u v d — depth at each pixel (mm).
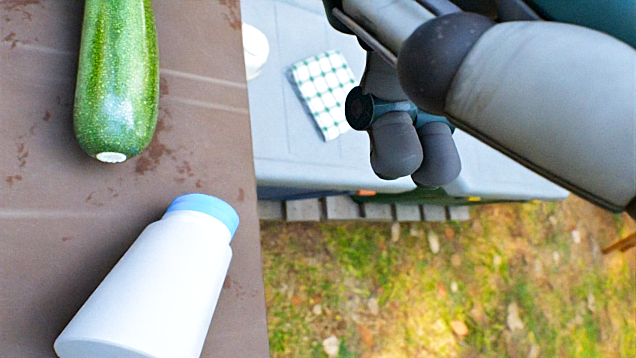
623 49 87
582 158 89
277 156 940
